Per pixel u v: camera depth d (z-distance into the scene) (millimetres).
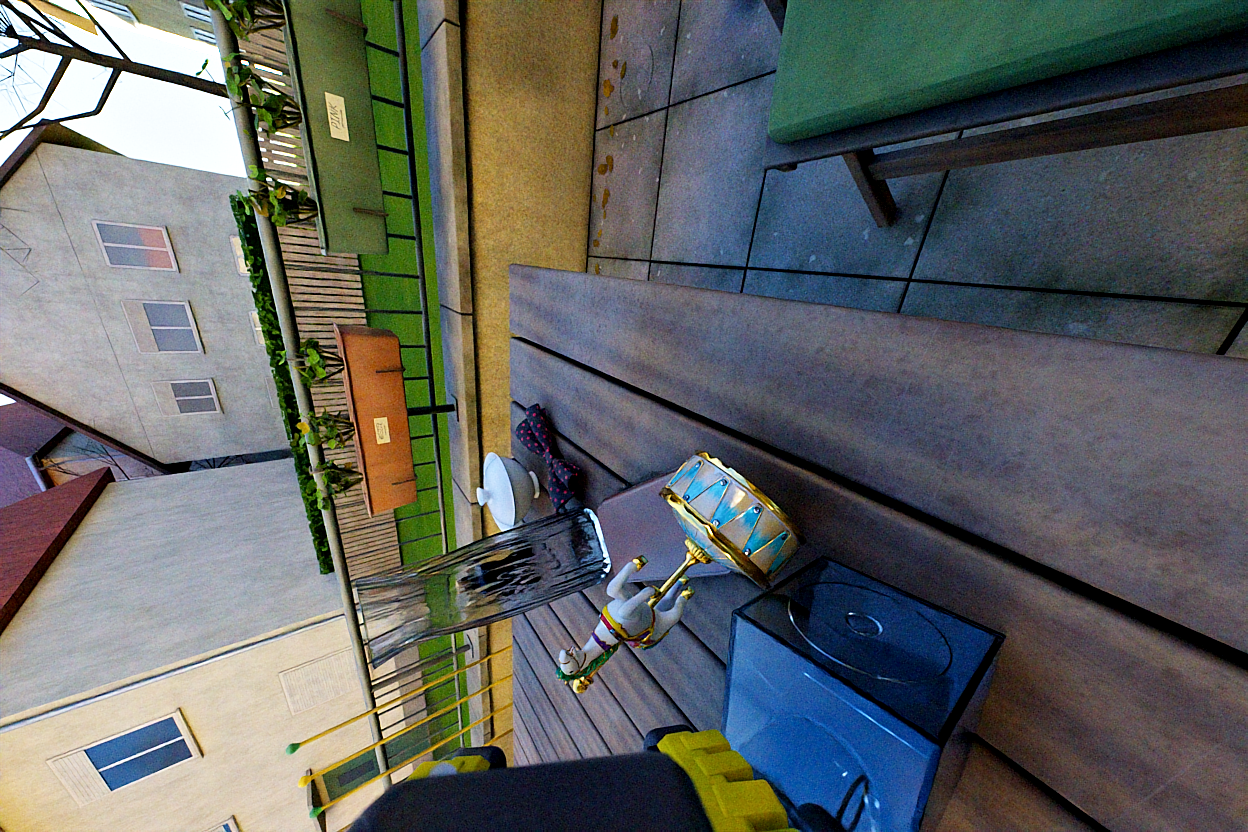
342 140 988
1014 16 297
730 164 1025
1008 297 662
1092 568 140
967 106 354
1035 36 291
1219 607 121
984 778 176
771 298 222
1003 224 653
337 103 959
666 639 347
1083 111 572
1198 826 131
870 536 198
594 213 1502
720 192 1061
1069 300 611
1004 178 644
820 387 206
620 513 344
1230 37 254
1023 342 145
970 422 160
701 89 1057
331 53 925
